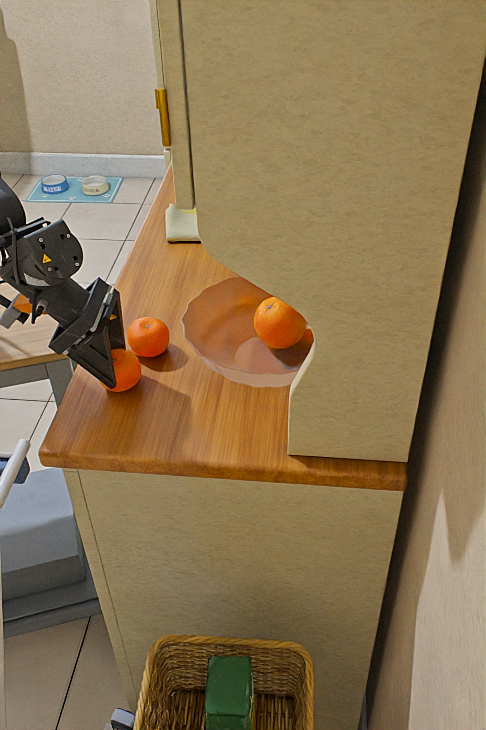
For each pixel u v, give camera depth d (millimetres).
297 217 659
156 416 932
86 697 1526
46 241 792
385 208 643
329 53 562
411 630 886
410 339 735
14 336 1128
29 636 1640
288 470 856
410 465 969
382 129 596
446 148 601
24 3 3128
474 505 594
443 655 687
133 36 3167
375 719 1220
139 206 3340
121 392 971
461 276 696
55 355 1096
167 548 1008
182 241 1294
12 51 3270
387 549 952
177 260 1242
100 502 955
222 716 861
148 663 932
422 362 753
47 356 1093
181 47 575
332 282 701
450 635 660
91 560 1050
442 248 663
